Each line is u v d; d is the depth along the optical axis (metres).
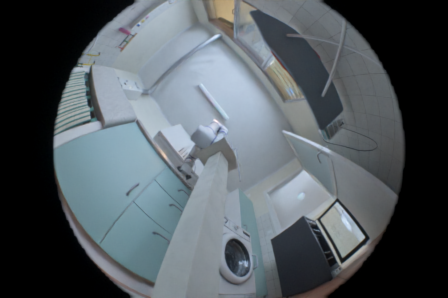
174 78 2.009
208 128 1.010
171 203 0.628
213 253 0.203
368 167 0.526
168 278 0.100
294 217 3.204
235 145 2.451
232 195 2.045
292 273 0.440
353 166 0.478
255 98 2.139
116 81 0.560
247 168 2.610
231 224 0.902
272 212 1.723
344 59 0.303
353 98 0.454
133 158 0.551
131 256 0.197
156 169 0.688
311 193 2.868
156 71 1.924
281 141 2.397
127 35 0.654
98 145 0.334
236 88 2.087
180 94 2.128
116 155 0.438
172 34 1.485
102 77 0.385
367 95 0.292
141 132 0.724
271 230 1.425
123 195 0.371
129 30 0.579
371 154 0.451
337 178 0.802
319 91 0.596
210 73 1.991
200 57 1.865
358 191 0.467
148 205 0.475
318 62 0.516
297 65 0.551
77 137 0.201
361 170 0.398
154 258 0.281
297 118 1.751
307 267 0.392
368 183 0.321
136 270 0.157
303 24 0.340
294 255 0.585
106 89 0.436
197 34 1.641
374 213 0.224
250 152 2.491
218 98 2.158
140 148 0.645
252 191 2.603
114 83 0.532
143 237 0.323
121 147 0.494
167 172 0.771
